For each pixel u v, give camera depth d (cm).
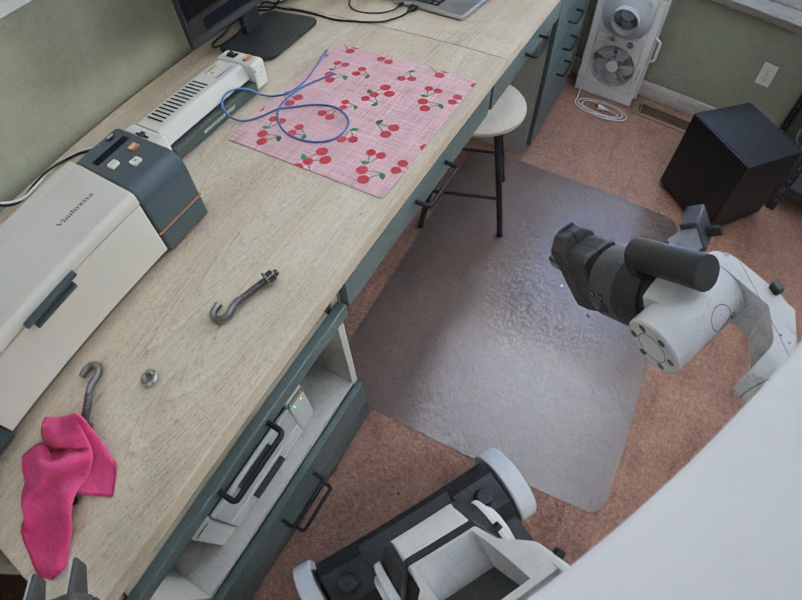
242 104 96.8
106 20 89.4
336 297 80.5
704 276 37.0
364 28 114.5
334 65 104.7
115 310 70.5
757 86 179.8
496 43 108.9
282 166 86.5
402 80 100.2
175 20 105.8
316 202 81.1
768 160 138.7
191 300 71.0
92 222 60.8
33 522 51.9
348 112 94.4
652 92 212.3
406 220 90.2
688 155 161.5
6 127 80.1
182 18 85.4
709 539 5.1
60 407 61.6
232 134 92.6
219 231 78.4
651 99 215.4
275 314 69.2
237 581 89.3
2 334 51.8
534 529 116.4
